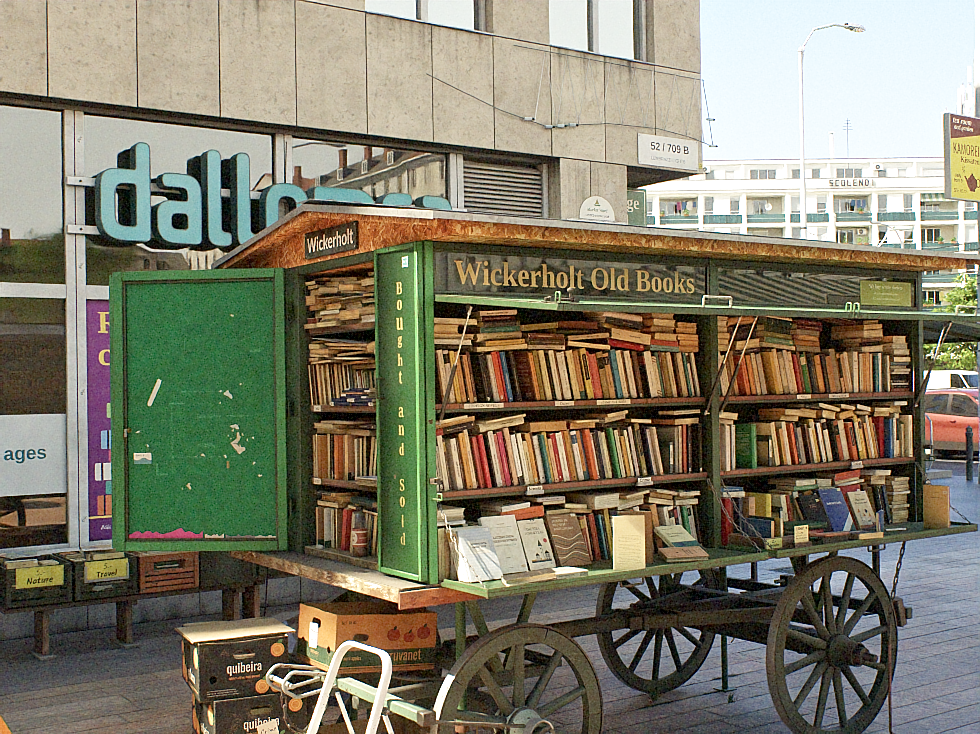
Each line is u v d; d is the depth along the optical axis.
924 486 6.077
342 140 10.864
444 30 11.277
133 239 9.588
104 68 9.465
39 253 9.482
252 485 5.612
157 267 13.660
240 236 10.103
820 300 5.966
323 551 5.411
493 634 4.906
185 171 10.180
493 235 4.585
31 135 9.473
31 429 9.340
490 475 4.908
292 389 5.647
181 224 10.152
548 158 12.099
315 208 5.091
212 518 5.629
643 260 5.300
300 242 5.561
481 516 5.036
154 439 5.659
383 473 4.881
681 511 5.463
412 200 11.062
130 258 13.487
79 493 9.490
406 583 4.687
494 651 4.900
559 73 12.041
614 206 12.418
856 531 5.748
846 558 6.149
